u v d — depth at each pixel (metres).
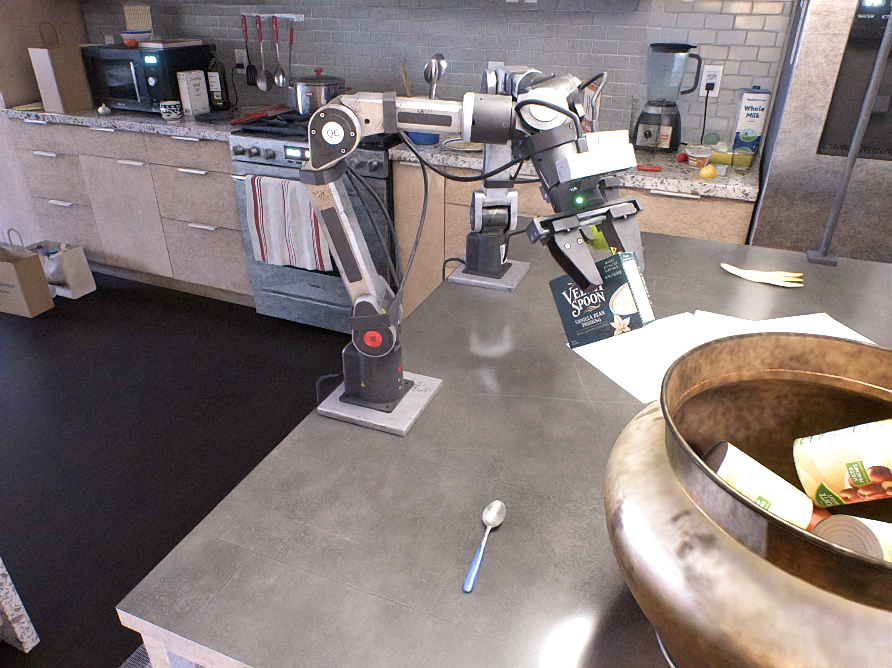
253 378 2.734
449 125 0.784
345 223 0.852
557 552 0.744
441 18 2.813
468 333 1.208
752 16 2.353
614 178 0.967
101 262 3.563
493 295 1.354
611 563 0.730
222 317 3.229
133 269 3.475
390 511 0.801
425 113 0.779
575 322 0.777
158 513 2.037
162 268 3.376
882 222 1.813
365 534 0.768
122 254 3.457
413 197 2.579
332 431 0.944
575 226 0.735
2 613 1.543
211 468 2.227
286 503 0.813
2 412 2.511
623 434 0.629
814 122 1.774
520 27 2.697
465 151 2.443
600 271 0.738
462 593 0.694
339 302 2.900
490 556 0.739
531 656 0.629
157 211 3.204
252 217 2.790
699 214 2.163
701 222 2.172
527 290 1.377
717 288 1.389
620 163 0.716
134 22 3.314
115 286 3.555
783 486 0.663
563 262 0.749
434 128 0.787
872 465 0.625
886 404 0.666
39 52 3.061
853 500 0.652
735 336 0.644
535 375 1.079
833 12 1.650
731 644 0.444
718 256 1.551
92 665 1.581
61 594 1.764
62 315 3.244
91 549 1.906
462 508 0.806
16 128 3.361
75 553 1.892
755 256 1.552
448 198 2.518
